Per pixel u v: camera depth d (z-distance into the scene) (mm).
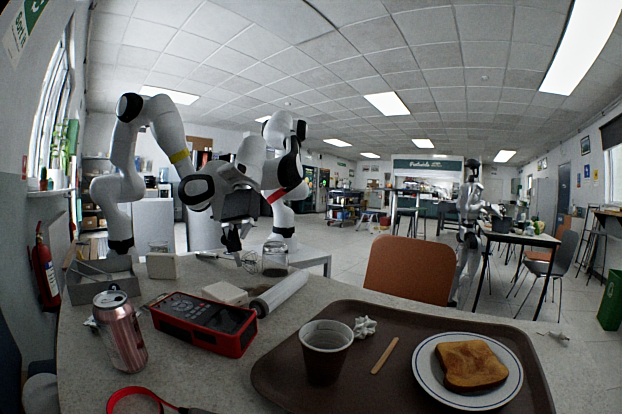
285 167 646
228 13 1538
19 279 332
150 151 4595
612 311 591
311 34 1988
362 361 303
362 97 3795
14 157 322
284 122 829
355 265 3021
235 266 705
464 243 1750
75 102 1566
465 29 1451
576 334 214
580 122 2041
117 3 847
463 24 1388
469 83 2521
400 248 933
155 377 207
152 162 4687
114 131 570
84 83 1824
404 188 2942
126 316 200
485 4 1008
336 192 6502
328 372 242
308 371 255
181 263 668
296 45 2238
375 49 2214
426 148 7652
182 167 670
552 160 3895
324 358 234
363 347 339
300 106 4476
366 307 463
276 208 1174
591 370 105
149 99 545
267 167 666
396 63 2465
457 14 1281
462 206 1634
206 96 3675
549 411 93
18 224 398
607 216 1452
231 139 6572
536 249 3616
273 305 436
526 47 1271
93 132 3254
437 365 267
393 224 3097
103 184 578
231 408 196
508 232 1455
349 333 274
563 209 3248
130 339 198
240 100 4046
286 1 1442
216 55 2313
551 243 1145
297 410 192
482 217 1734
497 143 5189
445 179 10383
